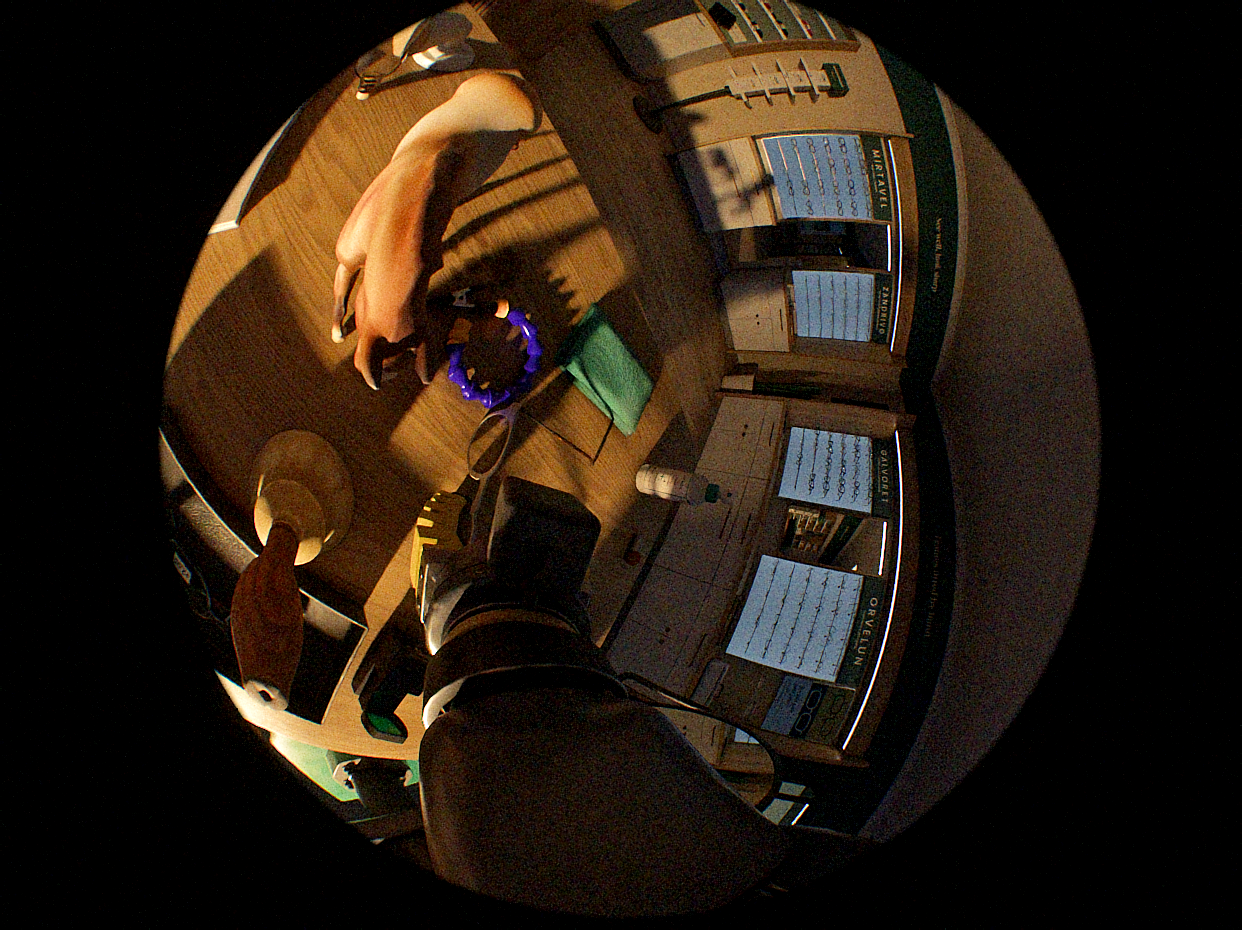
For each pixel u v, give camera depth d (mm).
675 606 1708
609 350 296
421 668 129
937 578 1161
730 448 2351
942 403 1833
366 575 130
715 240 2363
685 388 2234
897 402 2220
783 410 2327
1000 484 773
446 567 67
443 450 182
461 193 63
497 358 209
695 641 1503
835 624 1400
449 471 188
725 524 1912
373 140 58
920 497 1604
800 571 1770
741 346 2884
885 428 1948
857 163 981
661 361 419
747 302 2427
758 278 2254
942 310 1432
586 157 994
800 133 995
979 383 1088
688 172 1608
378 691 99
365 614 118
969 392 1265
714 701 1431
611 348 298
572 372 263
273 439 72
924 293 1474
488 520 221
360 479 130
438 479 181
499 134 61
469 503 138
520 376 231
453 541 87
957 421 1504
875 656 1072
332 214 67
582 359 265
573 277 256
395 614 146
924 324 1685
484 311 180
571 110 792
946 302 1343
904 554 1283
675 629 1603
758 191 1507
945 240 943
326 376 103
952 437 1598
